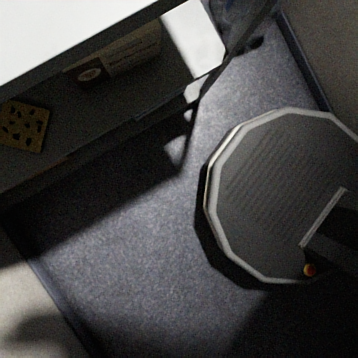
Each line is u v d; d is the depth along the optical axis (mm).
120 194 1082
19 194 945
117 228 1089
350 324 1232
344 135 894
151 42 519
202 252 1135
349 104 999
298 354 1212
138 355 1130
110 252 1092
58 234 1065
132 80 607
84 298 1091
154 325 1130
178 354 1149
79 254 1079
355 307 1230
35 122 582
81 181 1063
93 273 1089
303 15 973
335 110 1084
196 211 1121
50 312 972
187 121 1095
